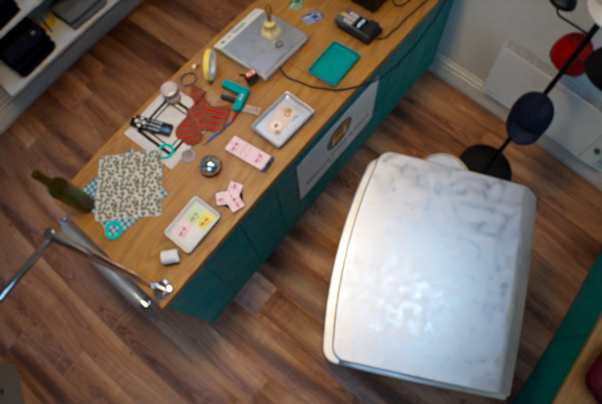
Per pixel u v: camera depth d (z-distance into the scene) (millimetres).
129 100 2775
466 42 2438
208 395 2210
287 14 1850
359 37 1781
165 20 2991
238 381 2236
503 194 1532
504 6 2060
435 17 1990
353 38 1808
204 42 2920
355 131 2204
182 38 2934
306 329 2327
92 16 2456
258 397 2211
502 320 1392
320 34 1814
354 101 1912
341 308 1408
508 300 1413
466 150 2640
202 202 1554
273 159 1621
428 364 1351
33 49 2254
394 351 1365
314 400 2208
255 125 1664
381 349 1367
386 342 1374
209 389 2220
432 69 2804
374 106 2240
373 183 1543
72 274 2406
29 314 2326
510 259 1458
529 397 2055
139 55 2893
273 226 2076
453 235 1485
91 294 2371
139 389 2211
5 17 1980
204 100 1694
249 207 1572
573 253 2455
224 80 1711
